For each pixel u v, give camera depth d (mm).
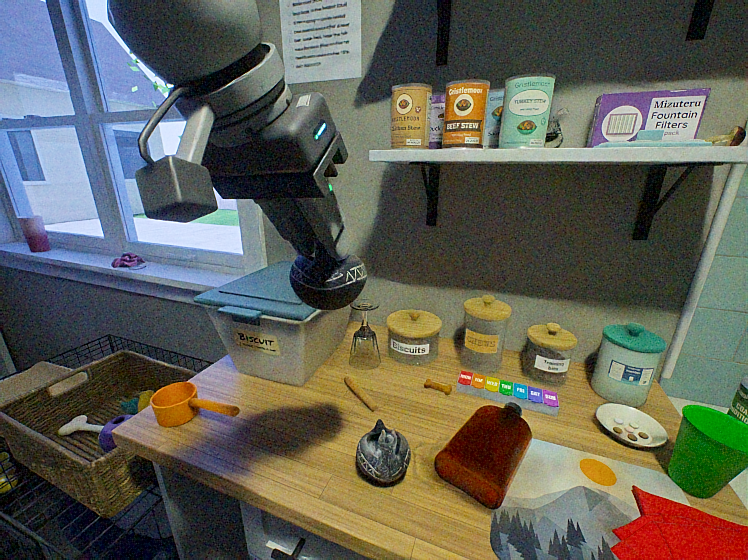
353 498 444
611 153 464
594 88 611
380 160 586
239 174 226
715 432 464
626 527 406
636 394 610
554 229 705
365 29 721
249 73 172
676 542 384
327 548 485
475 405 623
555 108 641
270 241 991
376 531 404
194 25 149
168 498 654
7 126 1435
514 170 699
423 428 566
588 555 378
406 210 810
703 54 547
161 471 632
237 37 162
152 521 1225
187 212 155
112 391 979
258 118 188
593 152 471
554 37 610
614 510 429
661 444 511
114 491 653
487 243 764
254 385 673
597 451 523
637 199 638
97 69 1210
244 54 170
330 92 790
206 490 748
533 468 488
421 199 789
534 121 520
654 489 458
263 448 522
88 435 856
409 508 432
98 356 1569
